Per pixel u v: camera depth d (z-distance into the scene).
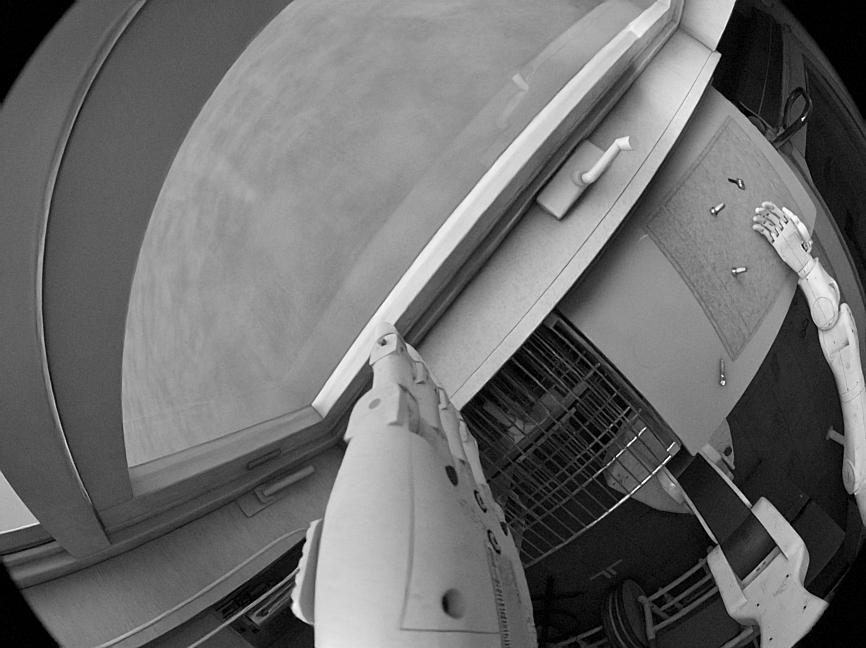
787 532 0.138
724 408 0.364
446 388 0.473
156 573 0.148
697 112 0.322
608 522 1.227
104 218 0.055
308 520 0.375
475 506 0.074
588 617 1.231
